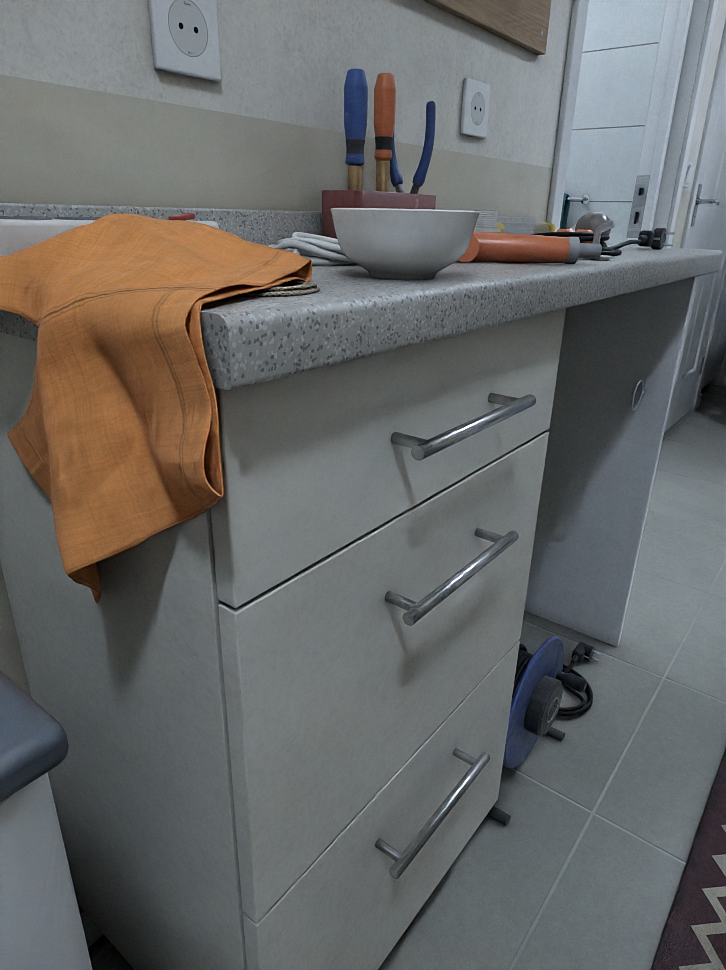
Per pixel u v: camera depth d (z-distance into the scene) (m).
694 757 1.223
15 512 0.578
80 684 0.604
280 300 0.371
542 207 1.432
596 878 0.994
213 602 0.417
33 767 0.204
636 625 1.619
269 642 0.442
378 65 0.909
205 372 0.328
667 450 2.864
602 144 2.418
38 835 0.222
